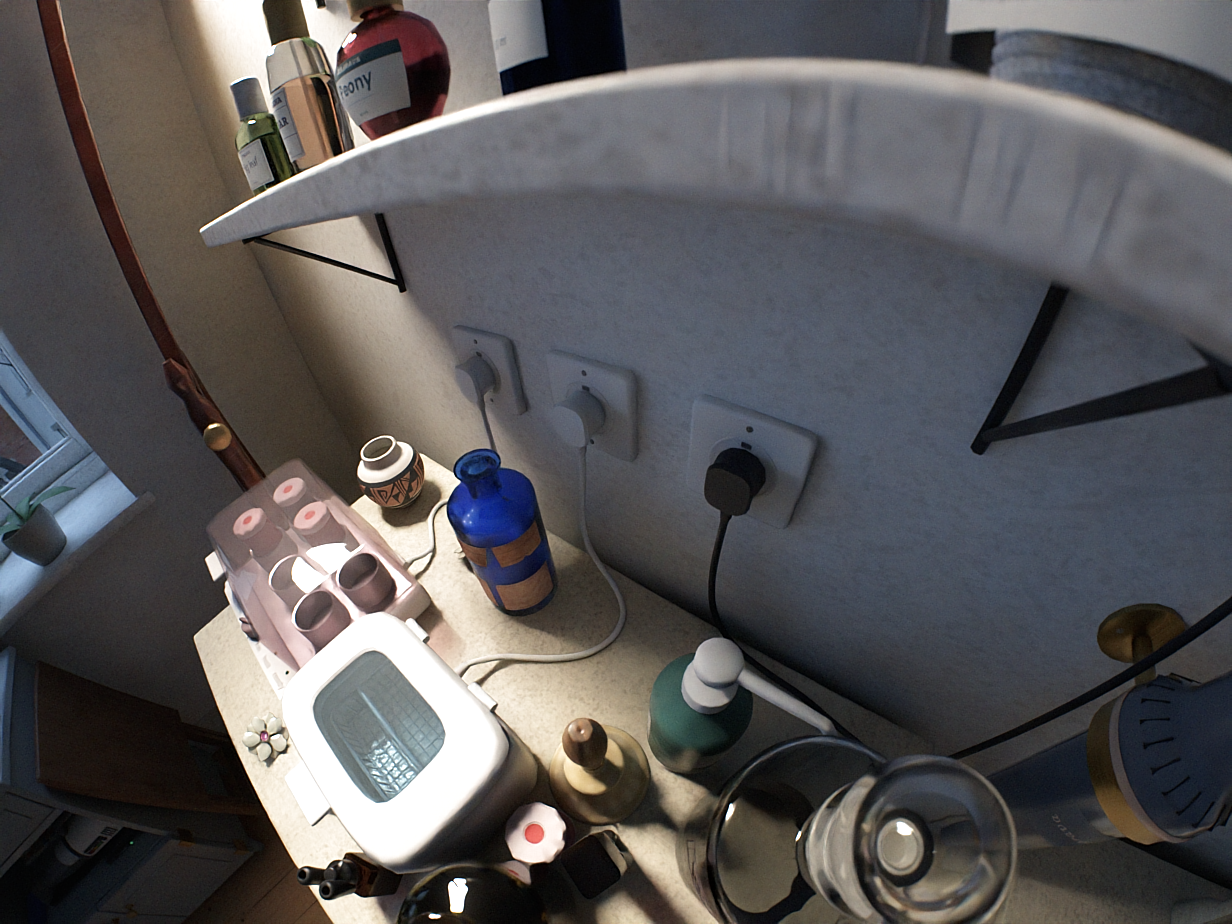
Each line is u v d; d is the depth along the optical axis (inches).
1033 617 7.20
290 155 7.80
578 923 8.94
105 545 26.45
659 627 15.58
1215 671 3.91
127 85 14.59
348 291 19.94
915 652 10.44
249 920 26.91
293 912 28.26
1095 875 5.95
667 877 9.65
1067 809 4.50
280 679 13.36
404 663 10.95
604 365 11.79
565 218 9.51
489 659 14.75
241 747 12.79
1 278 13.54
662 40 5.54
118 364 22.42
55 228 15.33
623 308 10.26
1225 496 3.19
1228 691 2.32
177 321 25.01
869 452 8.26
